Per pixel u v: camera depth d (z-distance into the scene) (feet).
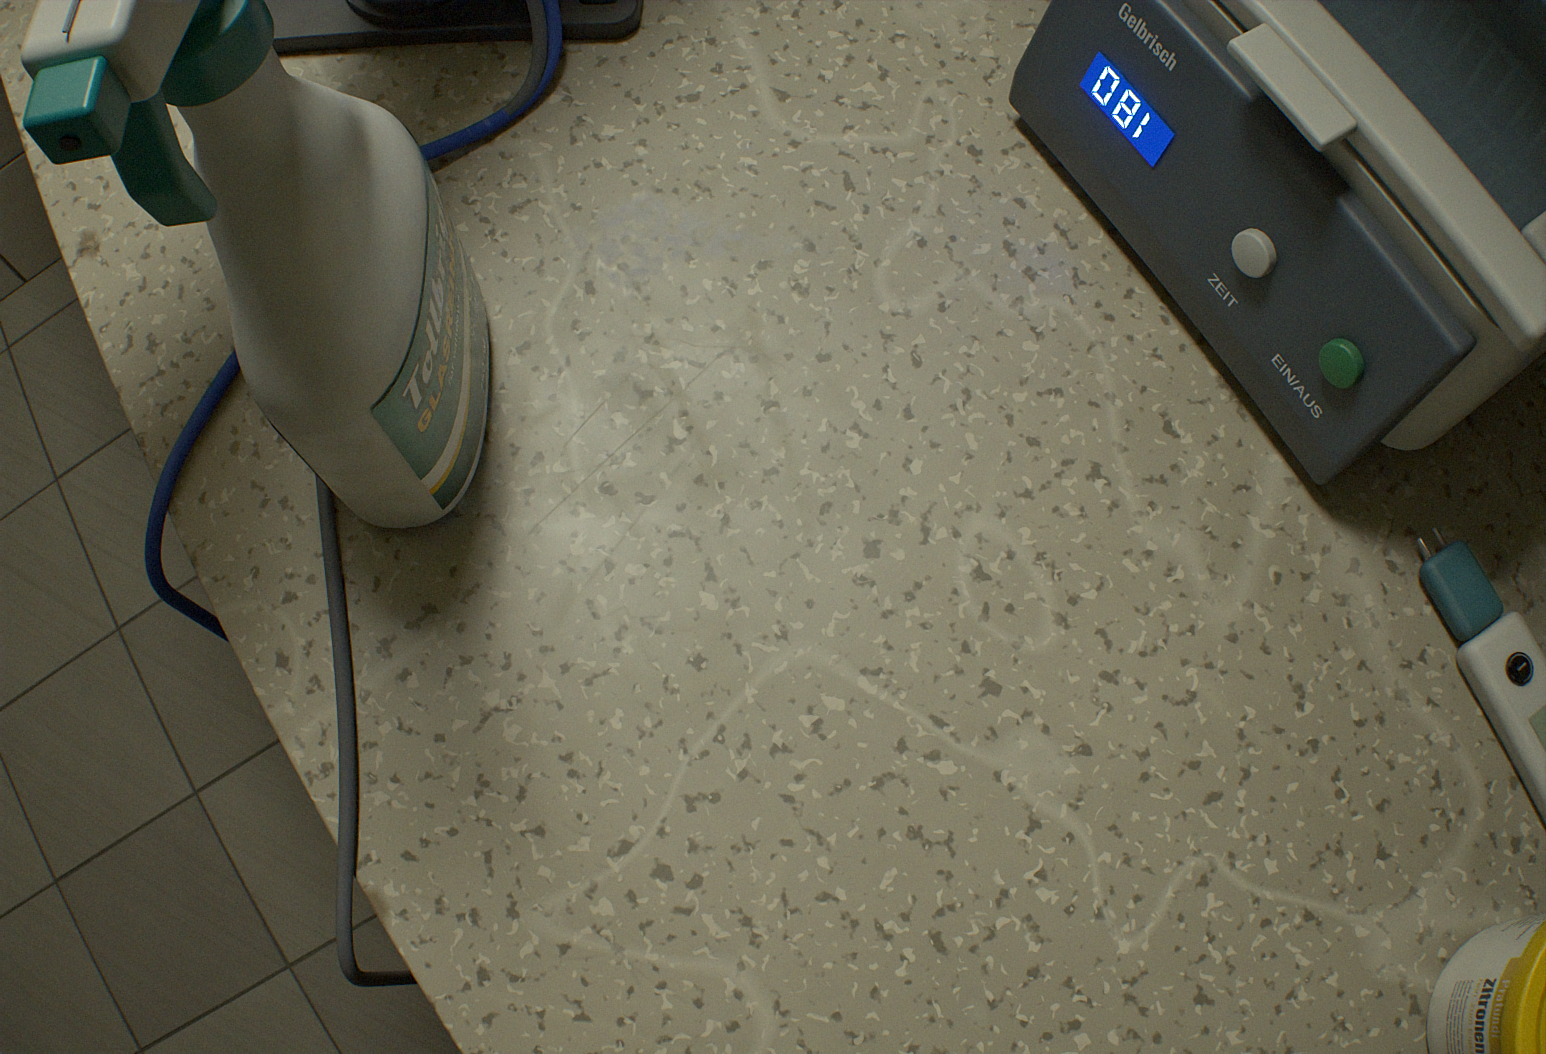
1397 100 1.221
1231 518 1.529
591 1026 1.367
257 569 1.520
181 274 1.640
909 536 1.526
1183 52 1.362
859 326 1.603
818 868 1.418
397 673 1.483
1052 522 1.530
